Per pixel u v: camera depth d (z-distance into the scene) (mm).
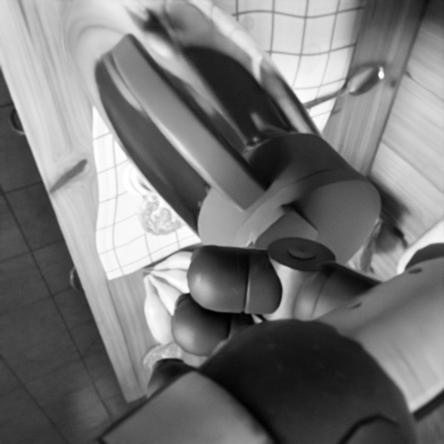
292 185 221
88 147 495
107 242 609
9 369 2241
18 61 400
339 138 703
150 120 278
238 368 56
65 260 1914
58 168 495
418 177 712
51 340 2246
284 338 58
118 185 551
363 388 52
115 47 252
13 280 1848
